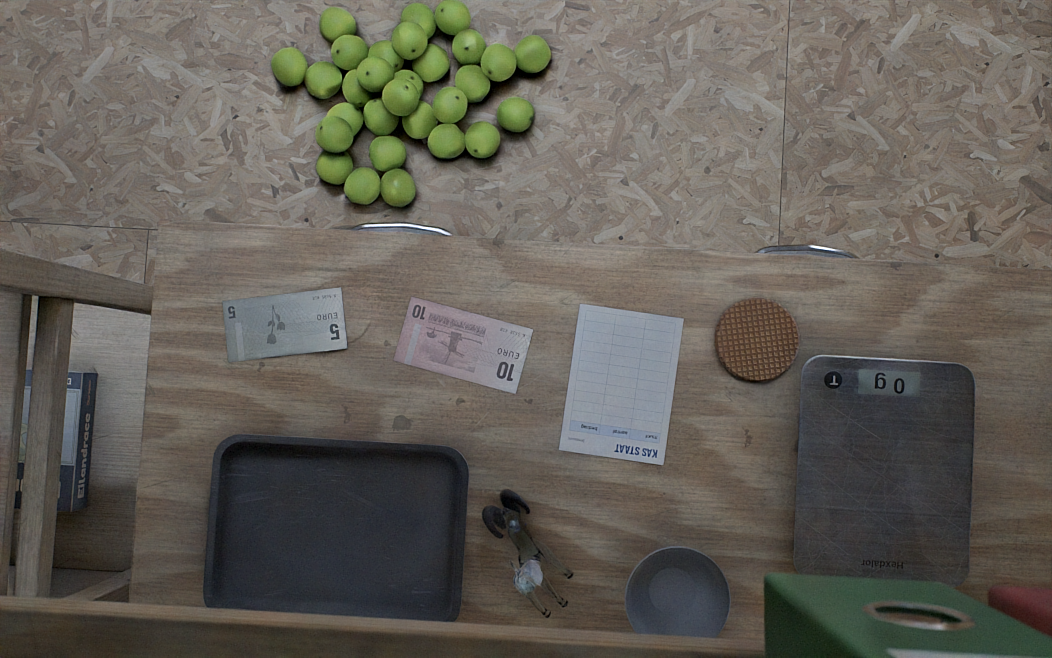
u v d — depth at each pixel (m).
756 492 0.967
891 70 1.901
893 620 0.297
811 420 0.953
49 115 1.904
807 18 1.907
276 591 0.960
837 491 0.949
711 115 1.898
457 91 1.824
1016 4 1.907
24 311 0.984
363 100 1.854
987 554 0.963
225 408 0.974
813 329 0.975
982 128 1.895
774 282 0.978
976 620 0.307
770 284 0.978
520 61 1.853
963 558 0.945
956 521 0.947
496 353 0.975
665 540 0.965
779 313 0.968
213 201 1.894
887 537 0.947
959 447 0.951
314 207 1.892
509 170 1.894
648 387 0.972
